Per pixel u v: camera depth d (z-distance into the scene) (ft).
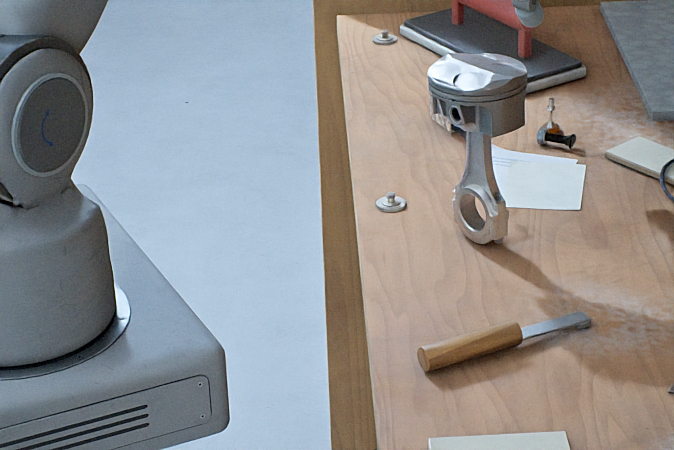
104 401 4.331
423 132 6.356
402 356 5.034
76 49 4.295
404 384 4.905
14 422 4.245
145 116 13.104
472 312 5.237
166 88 13.554
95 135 12.835
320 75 7.670
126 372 4.345
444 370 4.963
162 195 11.946
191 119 13.030
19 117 4.087
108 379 4.325
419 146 6.254
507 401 4.816
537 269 5.453
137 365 4.361
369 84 6.752
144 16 14.930
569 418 4.734
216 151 12.531
